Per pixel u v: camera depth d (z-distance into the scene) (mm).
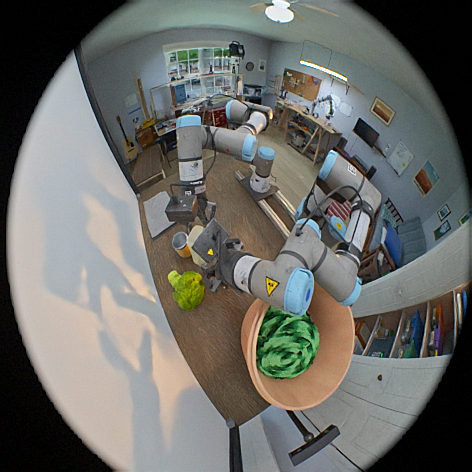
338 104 1693
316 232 222
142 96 1519
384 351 513
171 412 160
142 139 1917
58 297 67
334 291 196
